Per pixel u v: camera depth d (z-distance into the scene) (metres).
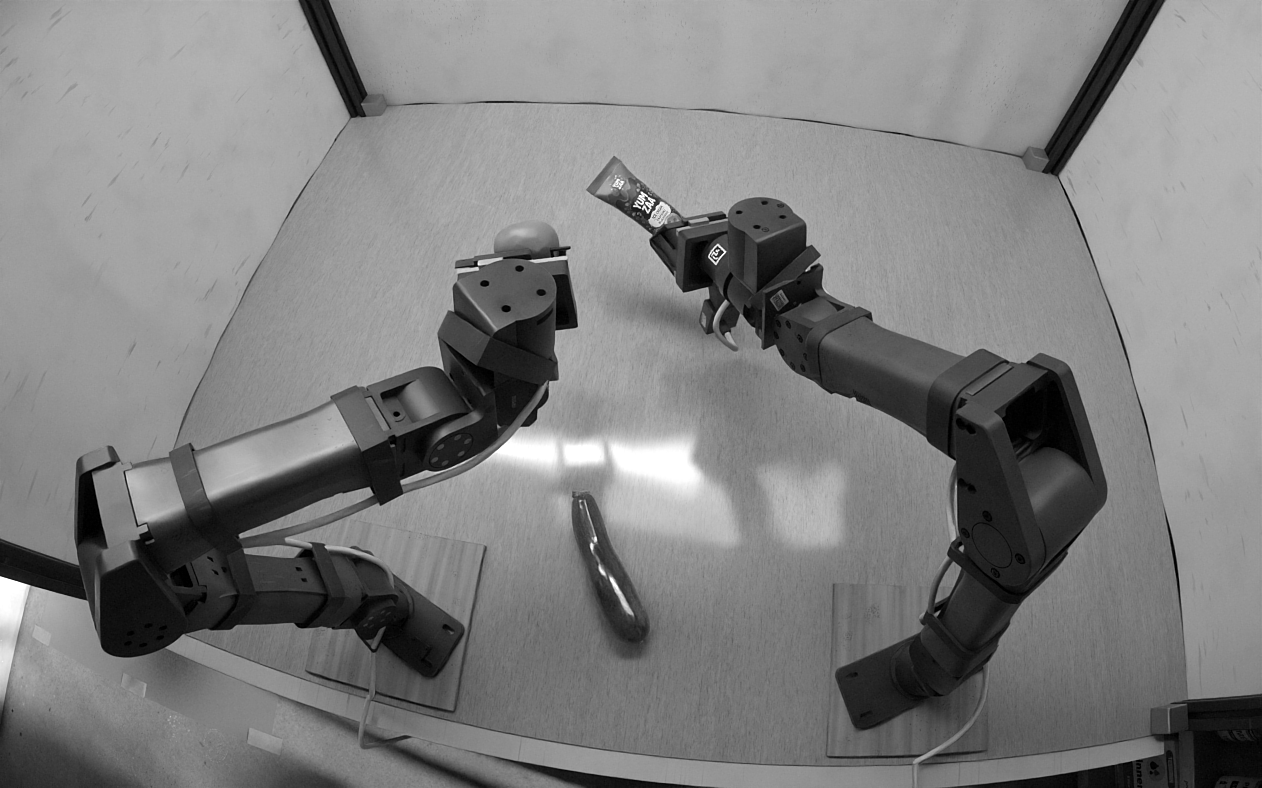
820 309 0.494
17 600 1.248
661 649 0.607
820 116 1.055
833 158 1.008
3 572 0.388
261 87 0.817
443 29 0.951
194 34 0.639
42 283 0.475
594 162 0.999
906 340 0.401
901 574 0.642
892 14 0.834
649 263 0.880
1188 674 0.536
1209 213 0.605
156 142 0.624
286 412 0.754
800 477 0.708
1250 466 0.510
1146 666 0.554
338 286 0.868
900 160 1.011
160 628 0.272
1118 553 0.636
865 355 0.405
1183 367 0.658
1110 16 0.725
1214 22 0.540
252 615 0.366
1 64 0.353
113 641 0.242
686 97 1.055
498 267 0.389
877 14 0.841
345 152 1.043
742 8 0.875
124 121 0.559
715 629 0.618
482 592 0.637
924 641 0.464
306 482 0.318
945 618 0.426
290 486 0.310
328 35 0.916
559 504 0.693
